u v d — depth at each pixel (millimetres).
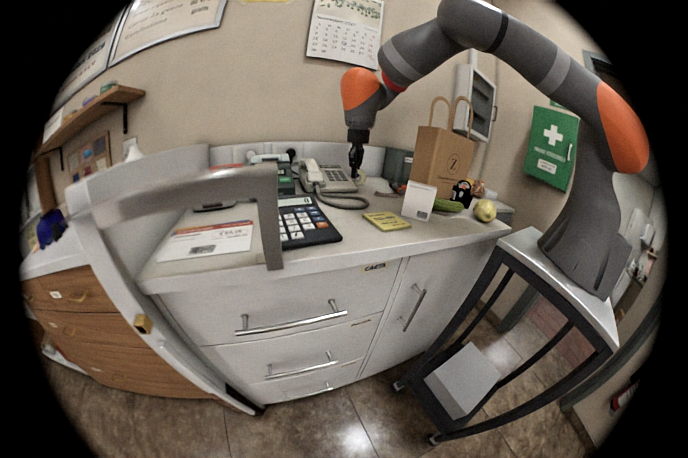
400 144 805
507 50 118
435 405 537
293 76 497
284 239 264
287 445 501
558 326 989
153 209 124
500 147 904
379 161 799
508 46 108
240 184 154
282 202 357
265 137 596
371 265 329
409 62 277
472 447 433
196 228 289
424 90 671
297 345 389
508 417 231
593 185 138
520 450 290
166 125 397
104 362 217
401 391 736
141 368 305
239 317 283
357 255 285
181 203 137
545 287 216
